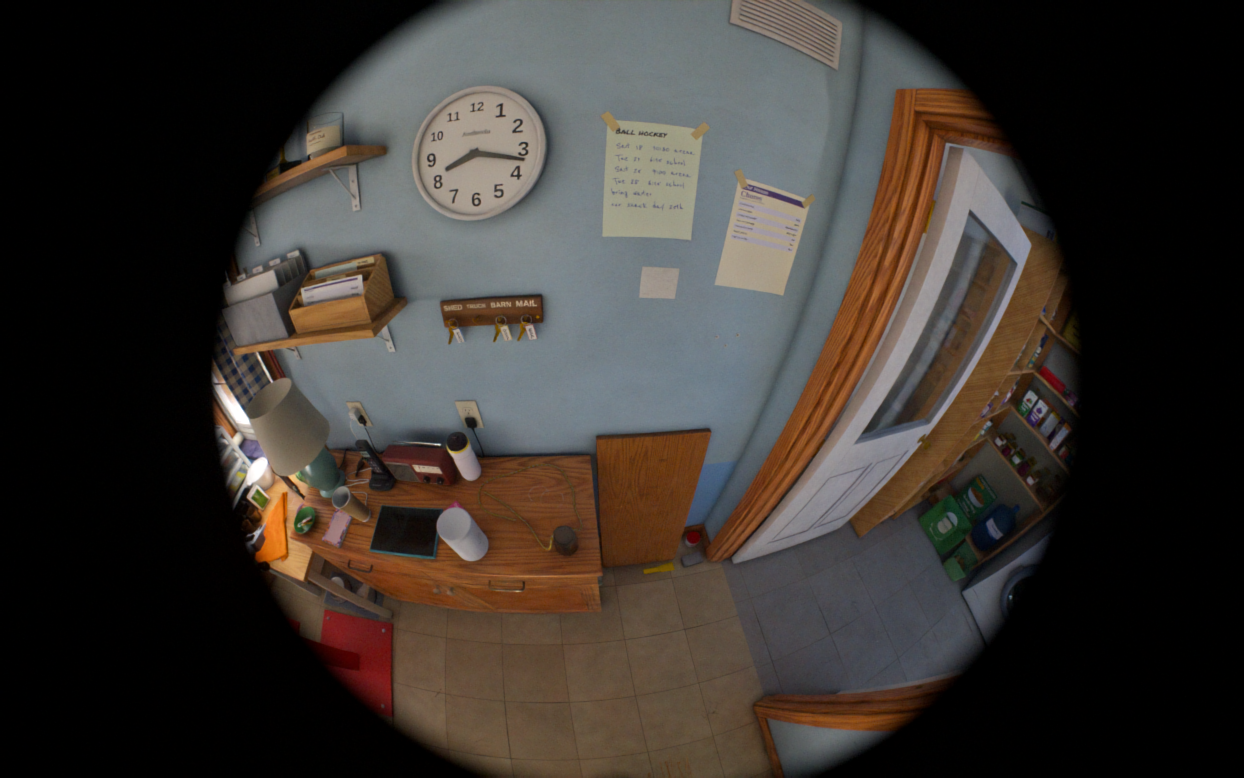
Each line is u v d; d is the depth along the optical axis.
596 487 1.180
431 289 0.589
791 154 0.540
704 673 0.985
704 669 1.003
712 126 0.490
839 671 0.905
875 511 1.507
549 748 0.603
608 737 0.693
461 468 0.800
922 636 0.933
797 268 0.739
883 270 0.528
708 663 1.029
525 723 0.684
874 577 1.349
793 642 1.090
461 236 0.538
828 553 1.530
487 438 0.911
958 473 1.734
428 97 0.328
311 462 0.558
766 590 1.358
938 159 0.358
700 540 1.617
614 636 1.124
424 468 0.744
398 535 0.625
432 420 0.822
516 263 0.608
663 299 0.736
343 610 0.787
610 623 1.179
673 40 0.354
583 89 0.405
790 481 1.032
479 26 0.258
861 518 1.617
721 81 0.423
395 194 0.431
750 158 0.543
